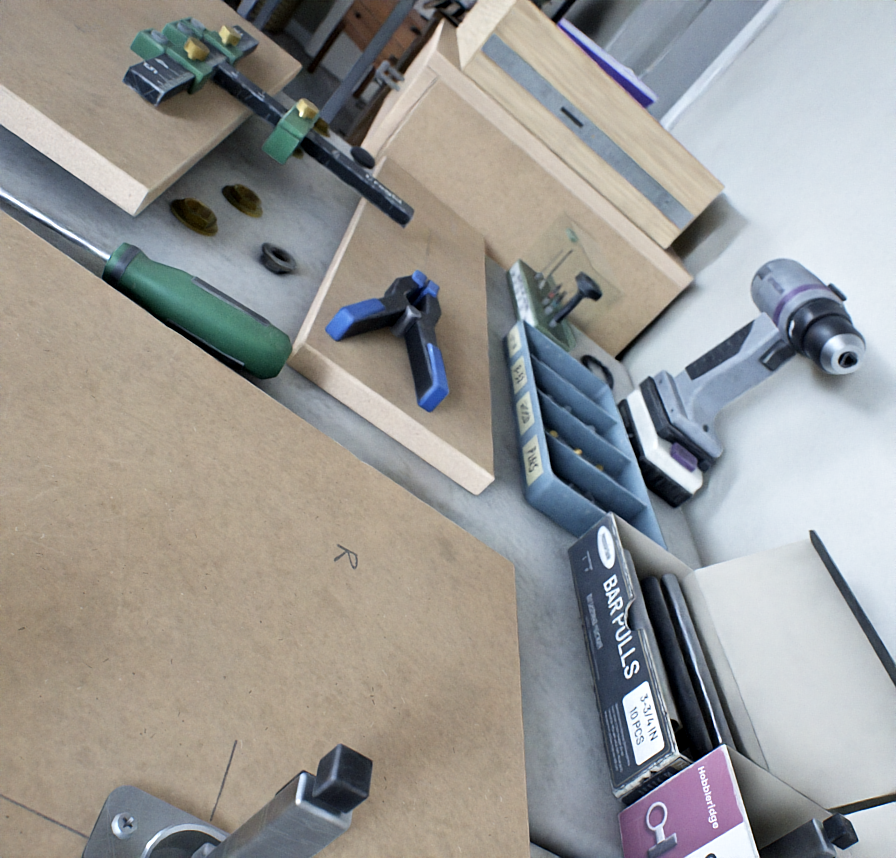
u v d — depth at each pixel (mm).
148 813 217
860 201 902
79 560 263
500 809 311
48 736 216
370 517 394
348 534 372
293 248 612
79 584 257
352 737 288
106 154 433
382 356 535
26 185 431
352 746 285
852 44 1138
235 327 418
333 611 328
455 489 514
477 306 755
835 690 455
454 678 350
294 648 300
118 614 259
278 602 311
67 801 207
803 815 385
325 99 4212
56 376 316
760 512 747
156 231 490
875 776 407
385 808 275
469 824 295
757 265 1006
